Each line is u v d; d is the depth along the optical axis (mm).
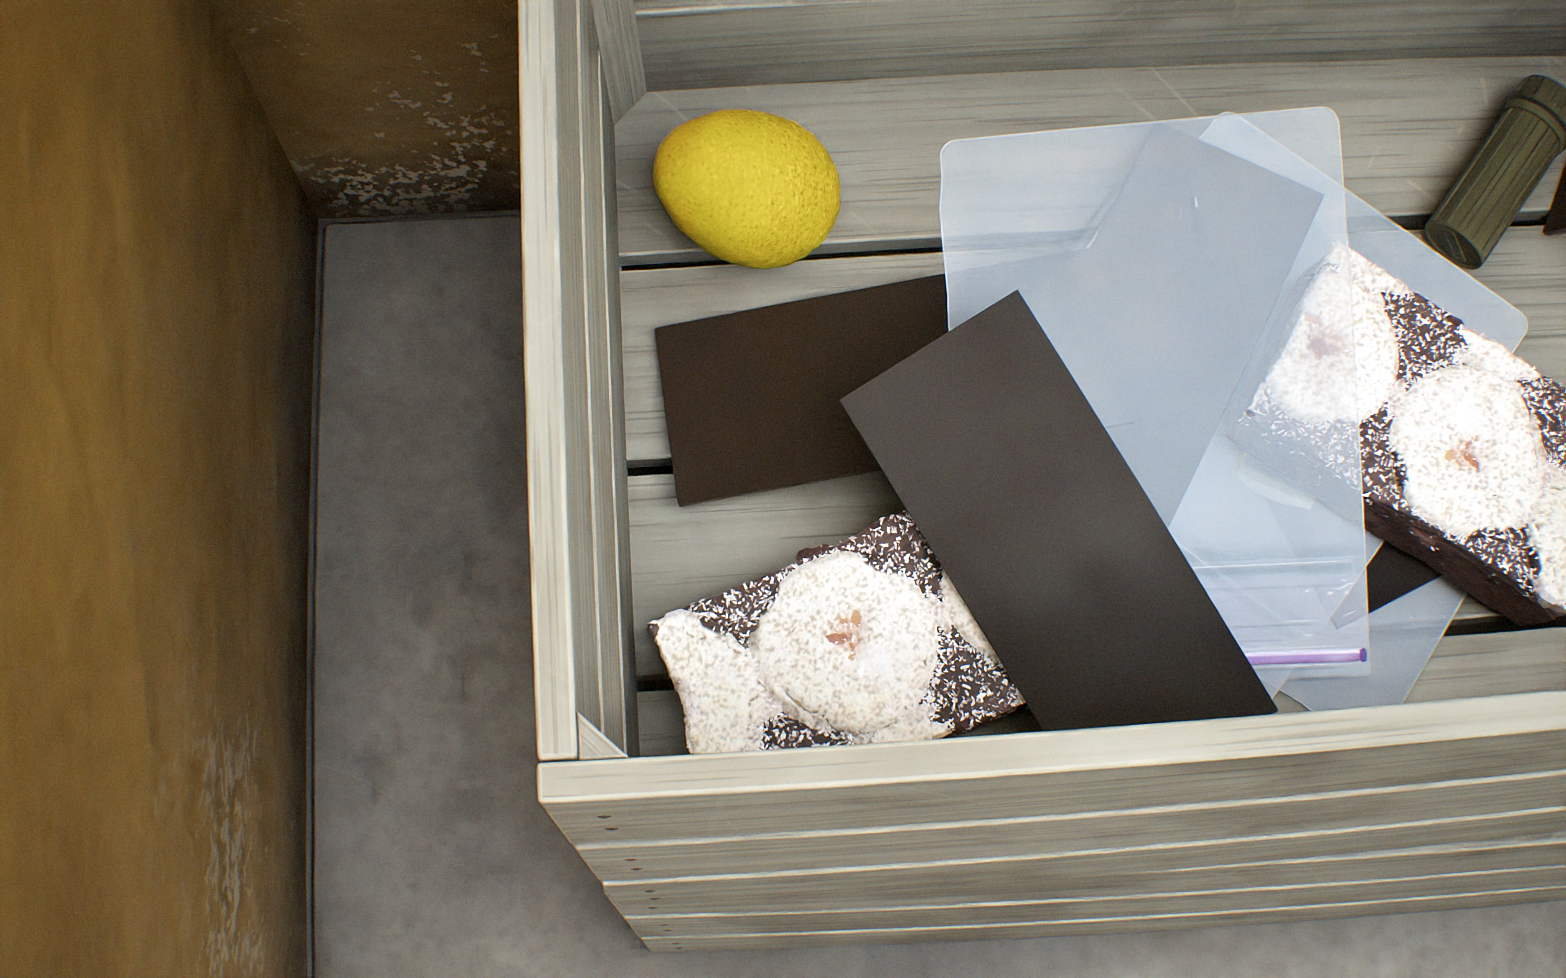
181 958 898
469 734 1164
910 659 829
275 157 1137
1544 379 865
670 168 877
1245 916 1078
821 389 901
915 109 950
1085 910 1006
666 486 906
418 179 1201
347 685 1170
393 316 1225
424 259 1233
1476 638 889
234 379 1040
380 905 1139
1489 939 1134
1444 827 813
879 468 887
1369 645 888
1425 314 862
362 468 1202
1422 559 878
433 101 1114
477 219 1240
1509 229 936
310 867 1148
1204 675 821
